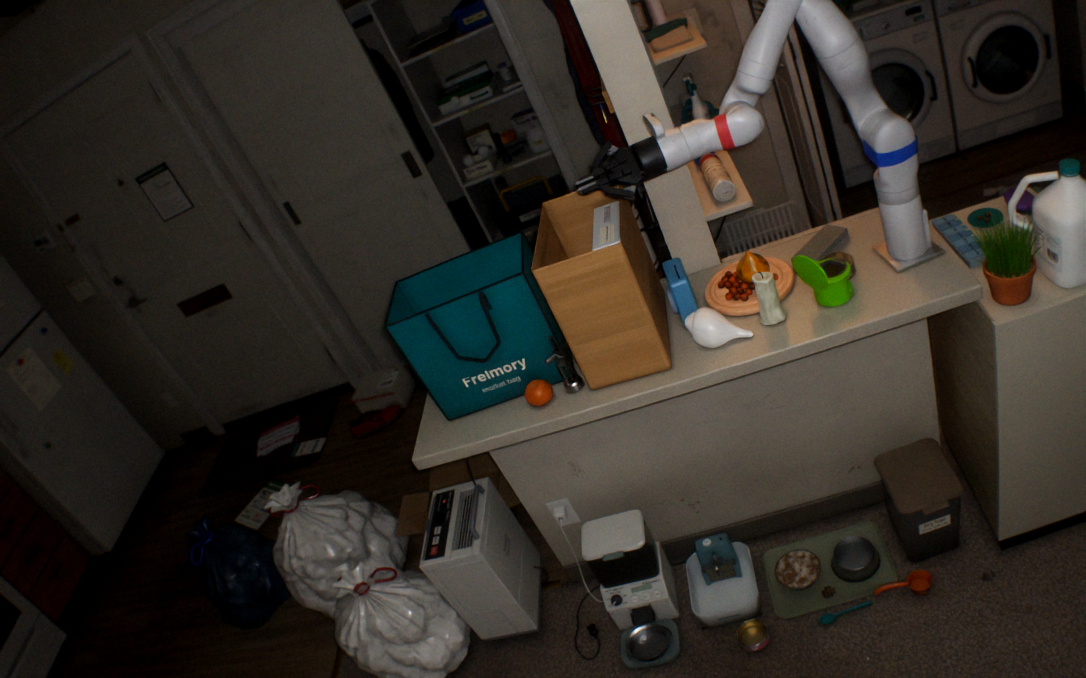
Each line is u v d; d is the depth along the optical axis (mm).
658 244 2294
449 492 2301
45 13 2866
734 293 1698
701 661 1995
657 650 2069
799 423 2001
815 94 3510
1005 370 1495
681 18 2715
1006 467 1663
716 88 3025
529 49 2966
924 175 3426
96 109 3133
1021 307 1434
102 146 3239
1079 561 1706
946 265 1491
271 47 3007
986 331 1495
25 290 3471
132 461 3854
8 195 3388
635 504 2200
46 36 2926
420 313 1612
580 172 3268
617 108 1639
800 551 2098
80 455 3519
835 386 1924
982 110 3301
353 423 3625
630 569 2125
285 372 3973
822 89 3312
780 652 1915
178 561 3388
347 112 3171
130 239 3526
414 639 2192
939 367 2003
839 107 3340
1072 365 1481
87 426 3624
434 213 3441
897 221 1499
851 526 2128
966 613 1757
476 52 3752
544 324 1641
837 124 3398
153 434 4295
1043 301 1418
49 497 3295
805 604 1996
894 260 1564
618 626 2167
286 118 3191
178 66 3011
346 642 2196
